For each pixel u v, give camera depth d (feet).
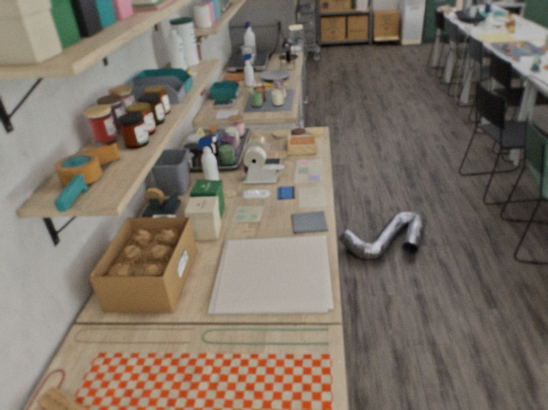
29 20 2.893
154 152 4.329
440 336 7.484
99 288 4.196
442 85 18.228
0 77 2.982
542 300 8.005
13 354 3.516
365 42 25.358
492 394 6.527
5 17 2.829
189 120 8.450
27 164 3.741
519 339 7.321
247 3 12.018
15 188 3.586
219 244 5.180
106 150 4.115
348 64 21.790
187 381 3.628
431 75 19.437
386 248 9.254
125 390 3.596
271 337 3.960
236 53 12.747
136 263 4.560
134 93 5.436
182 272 4.583
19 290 3.604
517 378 6.720
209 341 3.963
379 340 7.502
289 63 11.608
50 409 3.376
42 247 3.914
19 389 3.575
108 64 5.233
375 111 16.313
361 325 7.805
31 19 2.912
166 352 3.898
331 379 3.552
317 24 24.328
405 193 11.392
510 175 11.789
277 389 3.509
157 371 3.731
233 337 3.989
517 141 10.163
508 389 6.577
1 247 3.414
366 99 17.448
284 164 6.788
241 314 4.220
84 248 4.606
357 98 17.615
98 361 3.861
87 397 3.565
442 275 8.735
